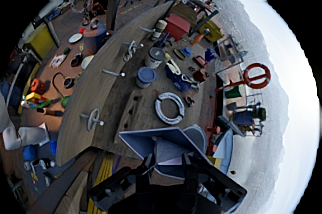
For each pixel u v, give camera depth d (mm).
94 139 411
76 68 388
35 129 199
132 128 447
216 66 2412
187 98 654
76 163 242
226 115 2403
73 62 362
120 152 462
